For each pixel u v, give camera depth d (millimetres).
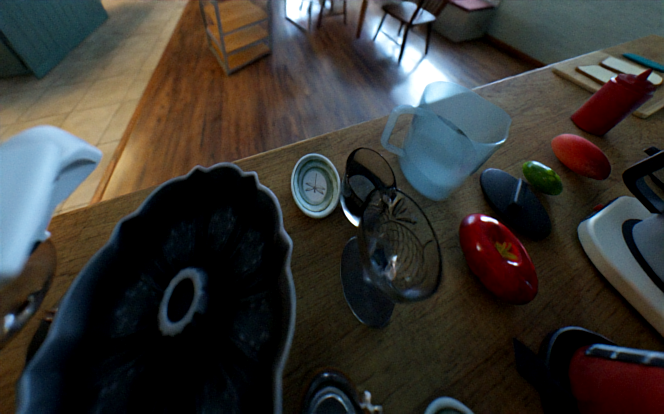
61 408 193
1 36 1450
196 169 329
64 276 286
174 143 1250
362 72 1846
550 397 208
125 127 1325
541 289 292
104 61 1846
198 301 220
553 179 372
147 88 1598
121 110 1430
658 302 263
